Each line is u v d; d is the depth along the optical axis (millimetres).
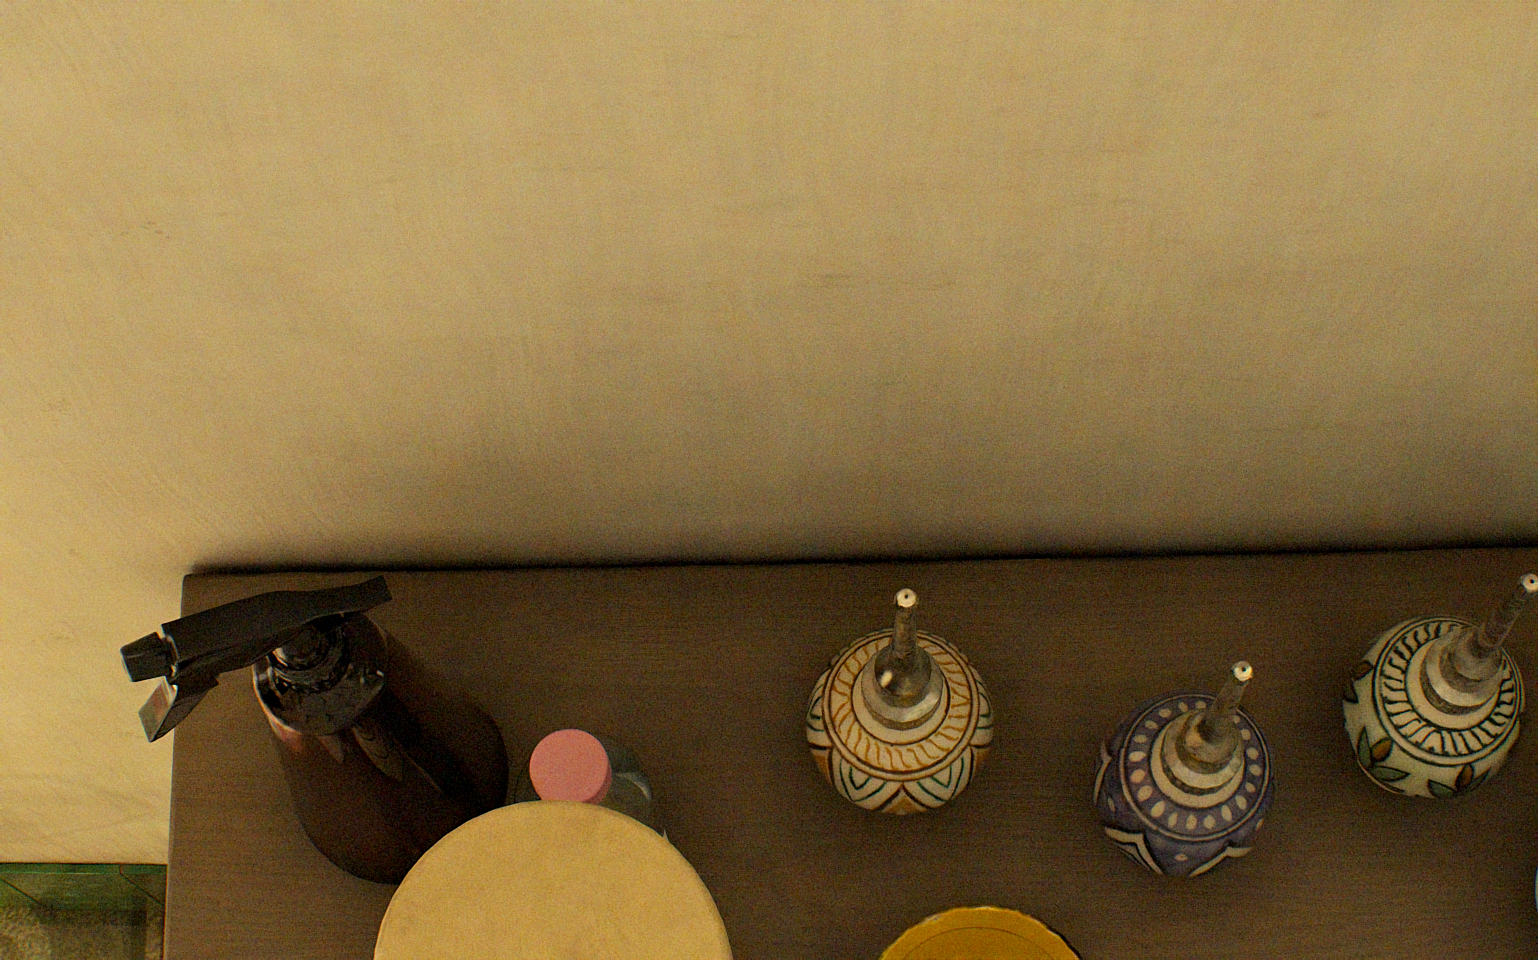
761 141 819
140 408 1028
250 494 1126
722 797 1170
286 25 744
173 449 1073
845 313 947
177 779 1182
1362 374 1005
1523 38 753
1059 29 752
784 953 1146
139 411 1031
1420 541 1202
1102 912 1147
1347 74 776
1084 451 1085
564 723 1184
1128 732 1086
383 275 911
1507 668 1085
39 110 789
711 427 1055
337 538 1183
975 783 1168
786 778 1172
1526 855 1147
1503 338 971
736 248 894
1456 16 742
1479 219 872
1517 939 1134
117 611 1290
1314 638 1184
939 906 1151
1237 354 986
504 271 910
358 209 861
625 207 863
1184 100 793
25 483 1110
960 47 762
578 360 987
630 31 752
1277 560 1197
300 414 1037
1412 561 1194
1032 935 1093
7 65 761
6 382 1000
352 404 1027
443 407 1031
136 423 1044
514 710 1187
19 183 836
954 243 891
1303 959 1136
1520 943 1134
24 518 1154
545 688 1190
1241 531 1185
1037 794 1166
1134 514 1161
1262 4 737
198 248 887
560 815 956
